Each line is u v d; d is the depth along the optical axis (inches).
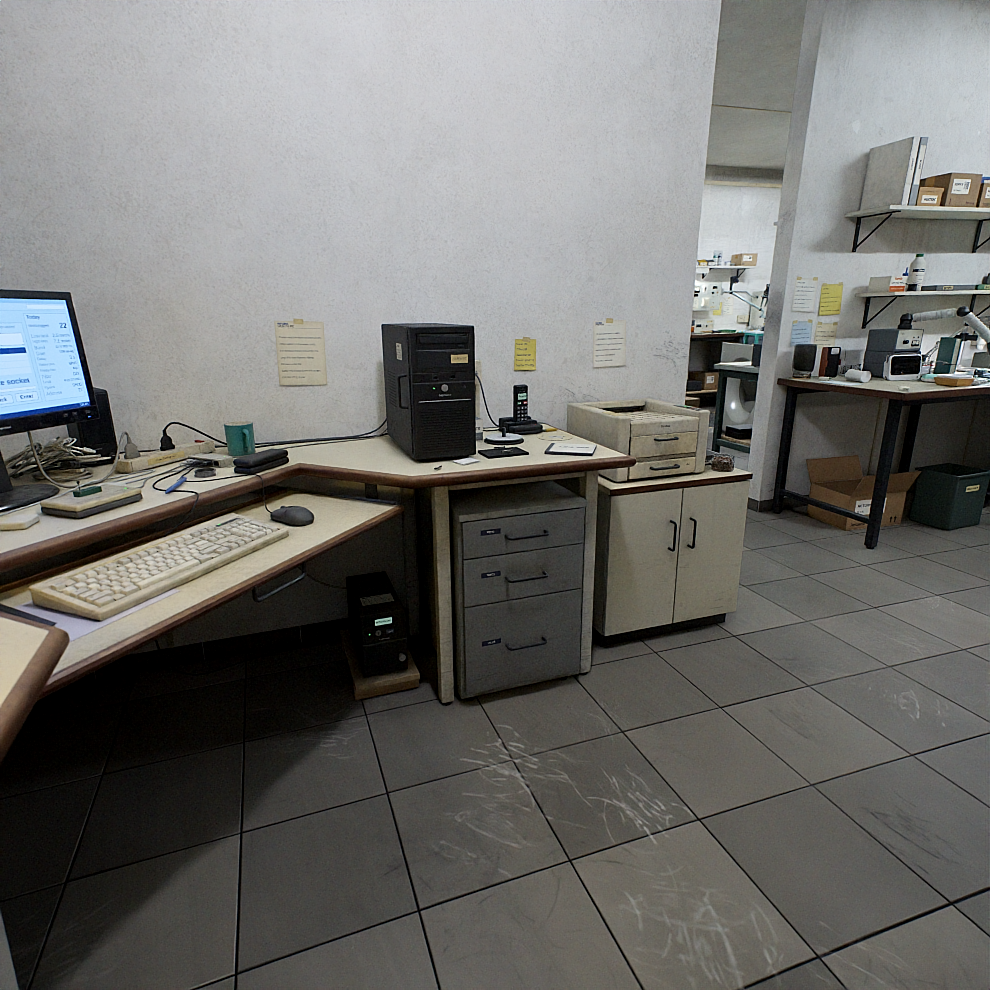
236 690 79.97
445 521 69.77
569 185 87.00
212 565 50.14
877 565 117.15
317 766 66.55
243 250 75.71
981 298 153.45
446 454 70.45
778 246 134.63
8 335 54.53
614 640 89.77
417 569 94.30
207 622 85.77
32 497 56.11
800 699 77.45
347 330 82.01
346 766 66.47
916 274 135.97
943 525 135.03
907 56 129.05
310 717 74.47
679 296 97.31
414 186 80.29
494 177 83.33
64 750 69.90
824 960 47.28
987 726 72.91
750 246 305.48
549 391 94.04
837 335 141.89
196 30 69.10
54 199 68.70
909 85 130.99
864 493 133.20
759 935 48.91
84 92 67.33
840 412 148.21
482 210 83.89
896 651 88.21
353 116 76.03
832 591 106.53
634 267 93.48
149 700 78.30
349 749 69.00
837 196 132.20
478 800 61.73
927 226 142.21
